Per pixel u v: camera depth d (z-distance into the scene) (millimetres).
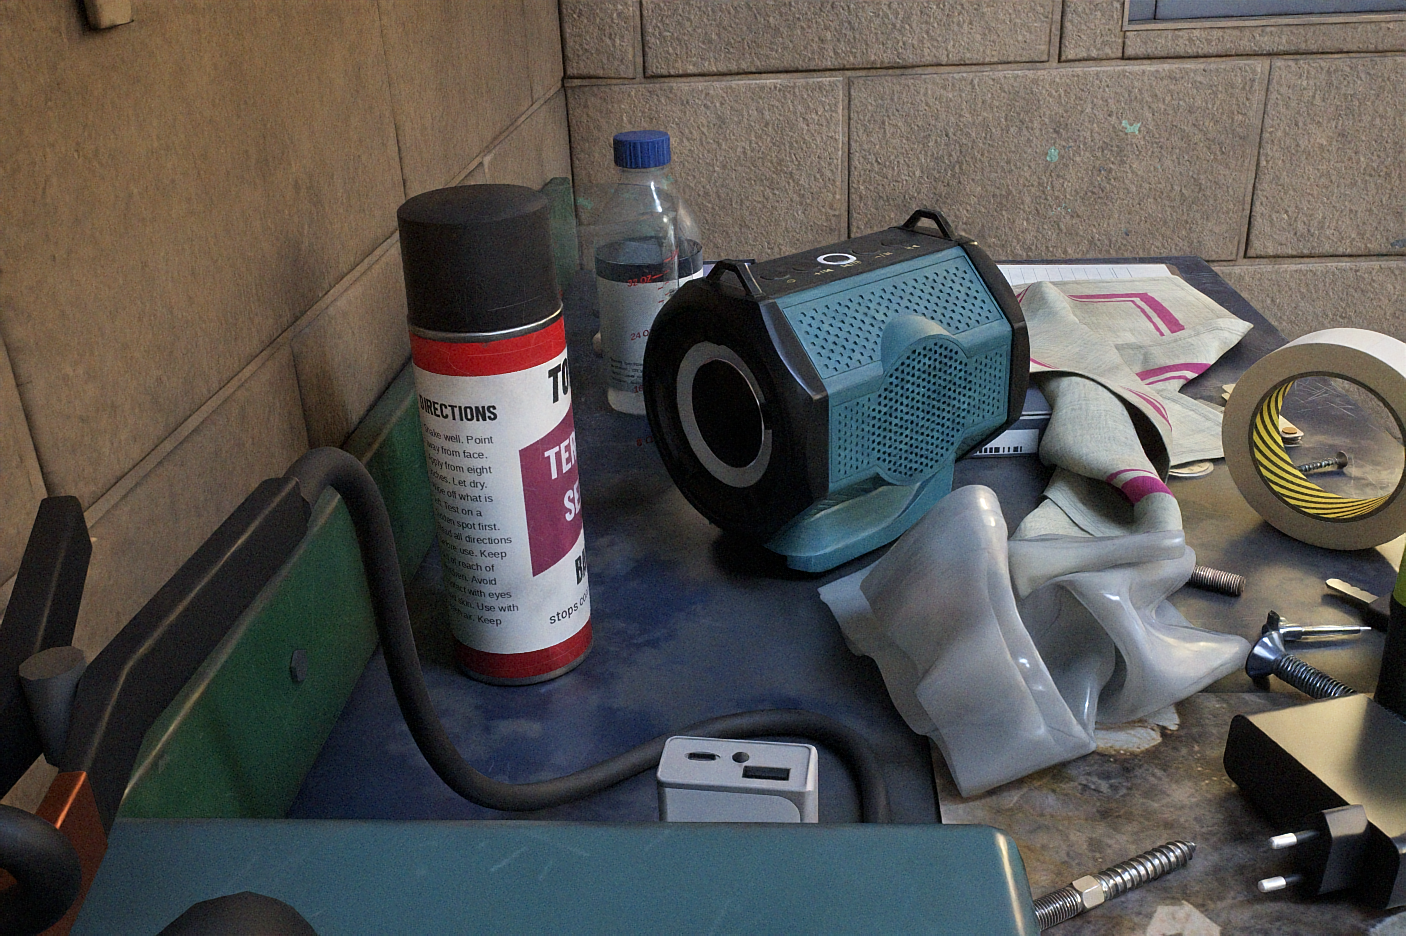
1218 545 685
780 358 594
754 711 549
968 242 684
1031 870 466
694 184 1319
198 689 442
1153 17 1258
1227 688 567
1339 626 598
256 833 220
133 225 443
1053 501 715
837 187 1312
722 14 1248
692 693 581
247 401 534
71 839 195
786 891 202
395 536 657
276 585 507
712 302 617
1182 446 793
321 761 547
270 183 560
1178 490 747
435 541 728
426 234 509
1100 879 447
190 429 489
